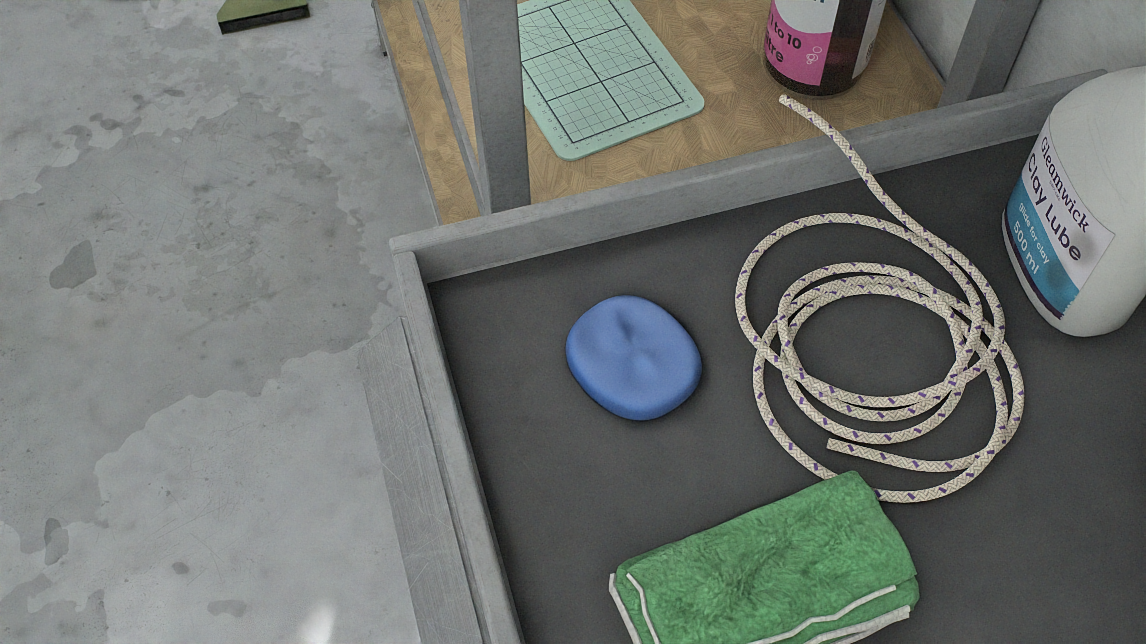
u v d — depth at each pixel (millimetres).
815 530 546
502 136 756
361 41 1941
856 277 642
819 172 679
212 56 1925
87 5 1995
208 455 1520
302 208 1746
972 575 553
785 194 683
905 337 627
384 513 1472
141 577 1430
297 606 1407
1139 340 624
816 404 605
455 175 1622
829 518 550
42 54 1931
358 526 1463
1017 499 574
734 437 595
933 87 944
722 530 546
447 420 569
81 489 1496
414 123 1676
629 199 648
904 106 933
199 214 1742
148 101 1870
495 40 686
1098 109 551
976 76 851
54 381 1585
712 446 592
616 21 986
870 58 963
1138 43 723
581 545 563
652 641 522
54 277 1681
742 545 542
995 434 583
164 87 1887
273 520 1469
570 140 913
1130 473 581
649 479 582
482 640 557
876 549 540
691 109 930
